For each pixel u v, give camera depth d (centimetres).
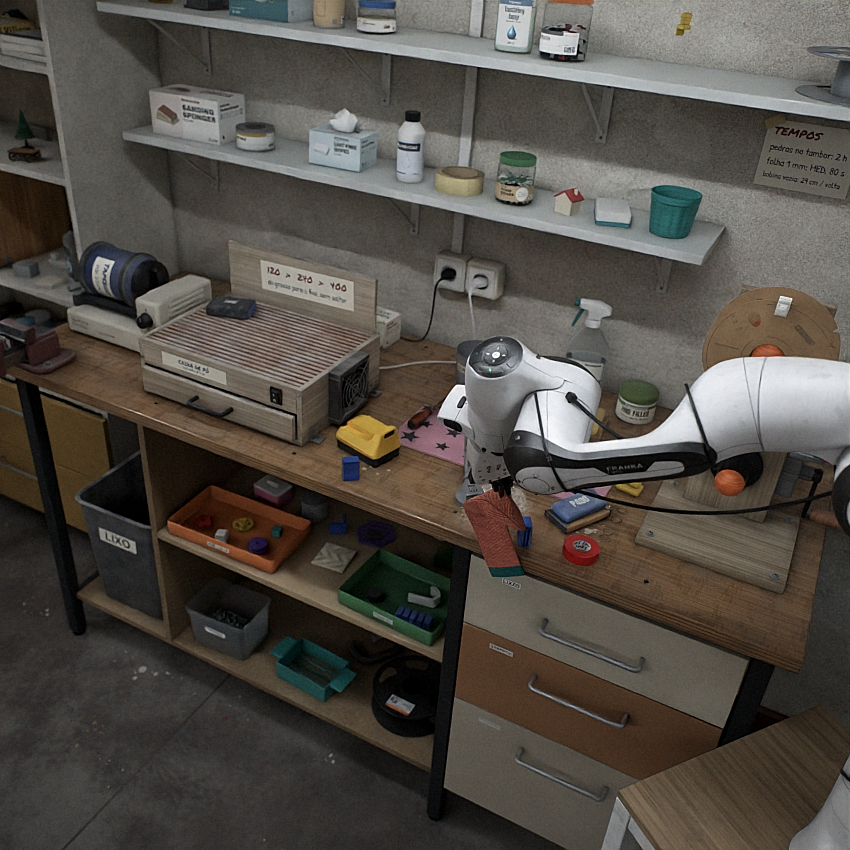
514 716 170.2
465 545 151.4
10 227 243.3
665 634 143.2
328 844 194.1
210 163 227.8
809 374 91.8
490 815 202.8
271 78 207.4
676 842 122.5
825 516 152.3
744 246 173.2
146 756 210.7
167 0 195.6
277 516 208.0
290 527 206.9
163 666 235.4
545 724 167.0
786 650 131.2
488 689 170.2
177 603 219.3
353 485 161.1
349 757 214.1
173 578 214.5
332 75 199.3
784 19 152.5
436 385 196.8
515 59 154.7
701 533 152.1
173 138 205.4
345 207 214.0
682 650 143.0
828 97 138.4
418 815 201.7
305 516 209.0
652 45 164.5
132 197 225.8
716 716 145.9
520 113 182.5
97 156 211.4
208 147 200.2
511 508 136.3
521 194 173.7
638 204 179.4
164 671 233.9
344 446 169.8
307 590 188.9
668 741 153.7
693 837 123.3
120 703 223.9
